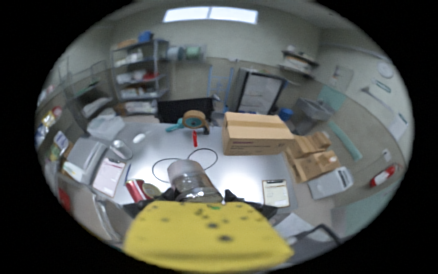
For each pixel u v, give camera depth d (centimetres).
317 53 121.0
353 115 90.2
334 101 122.6
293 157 138.7
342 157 103.0
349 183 59.7
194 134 46.2
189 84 194.9
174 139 55.9
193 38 118.1
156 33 94.2
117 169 34.3
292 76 178.2
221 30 107.5
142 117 192.4
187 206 7.8
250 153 51.5
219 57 153.5
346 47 47.8
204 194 12.8
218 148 54.9
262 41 123.7
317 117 135.6
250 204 10.5
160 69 161.3
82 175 18.8
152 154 46.1
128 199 25.2
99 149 35.5
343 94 101.9
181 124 54.2
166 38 109.2
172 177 17.1
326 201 84.5
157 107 81.5
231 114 53.7
